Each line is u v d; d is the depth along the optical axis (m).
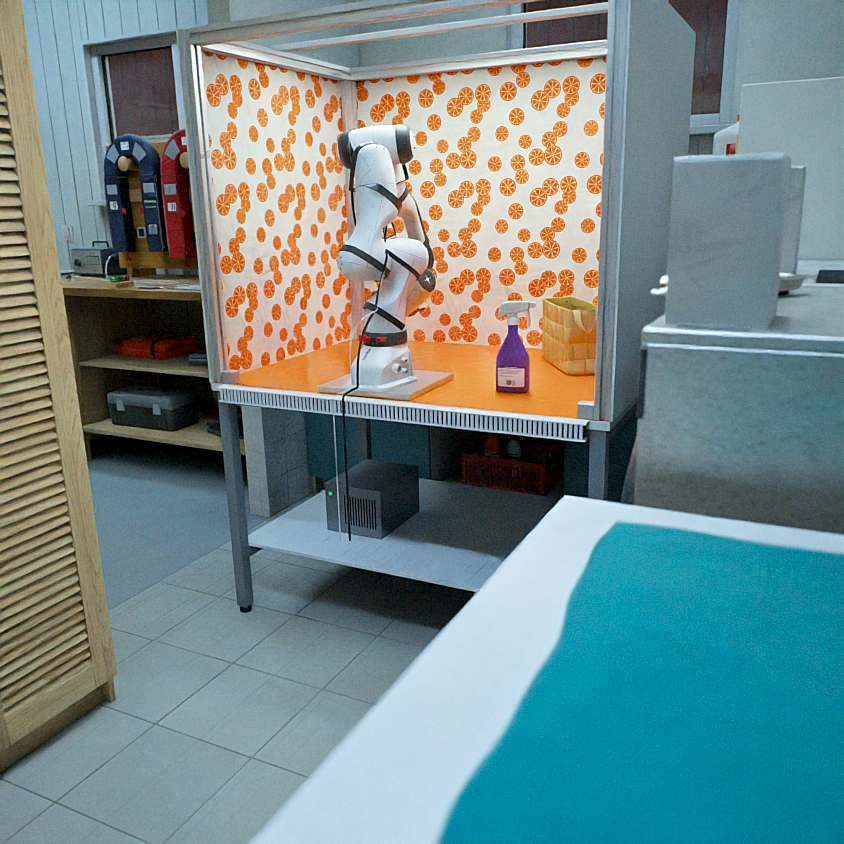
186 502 3.541
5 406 1.748
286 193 2.612
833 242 2.019
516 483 3.224
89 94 4.354
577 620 0.737
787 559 0.849
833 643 0.692
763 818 0.501
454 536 2.544
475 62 2.608
